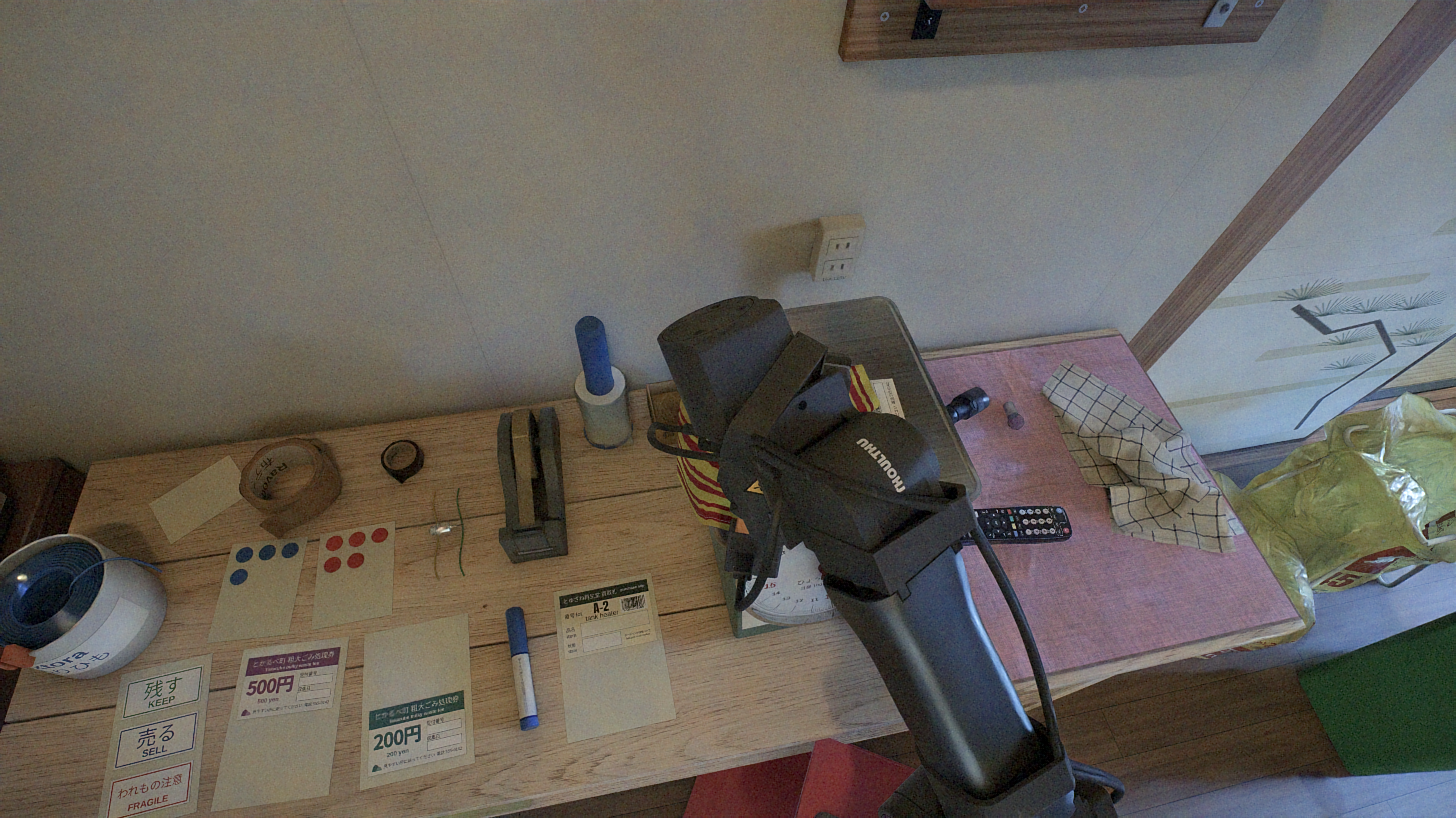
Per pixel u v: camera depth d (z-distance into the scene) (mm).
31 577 704
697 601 825
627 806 1349
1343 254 1138
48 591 725
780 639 804
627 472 918
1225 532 888
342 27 526
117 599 713
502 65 576
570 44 572
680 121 654
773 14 584
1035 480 937
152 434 887
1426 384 2054
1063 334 1113
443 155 636
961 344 1080
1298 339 1374
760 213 772
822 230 784
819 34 607
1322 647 1583
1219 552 883
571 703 754
